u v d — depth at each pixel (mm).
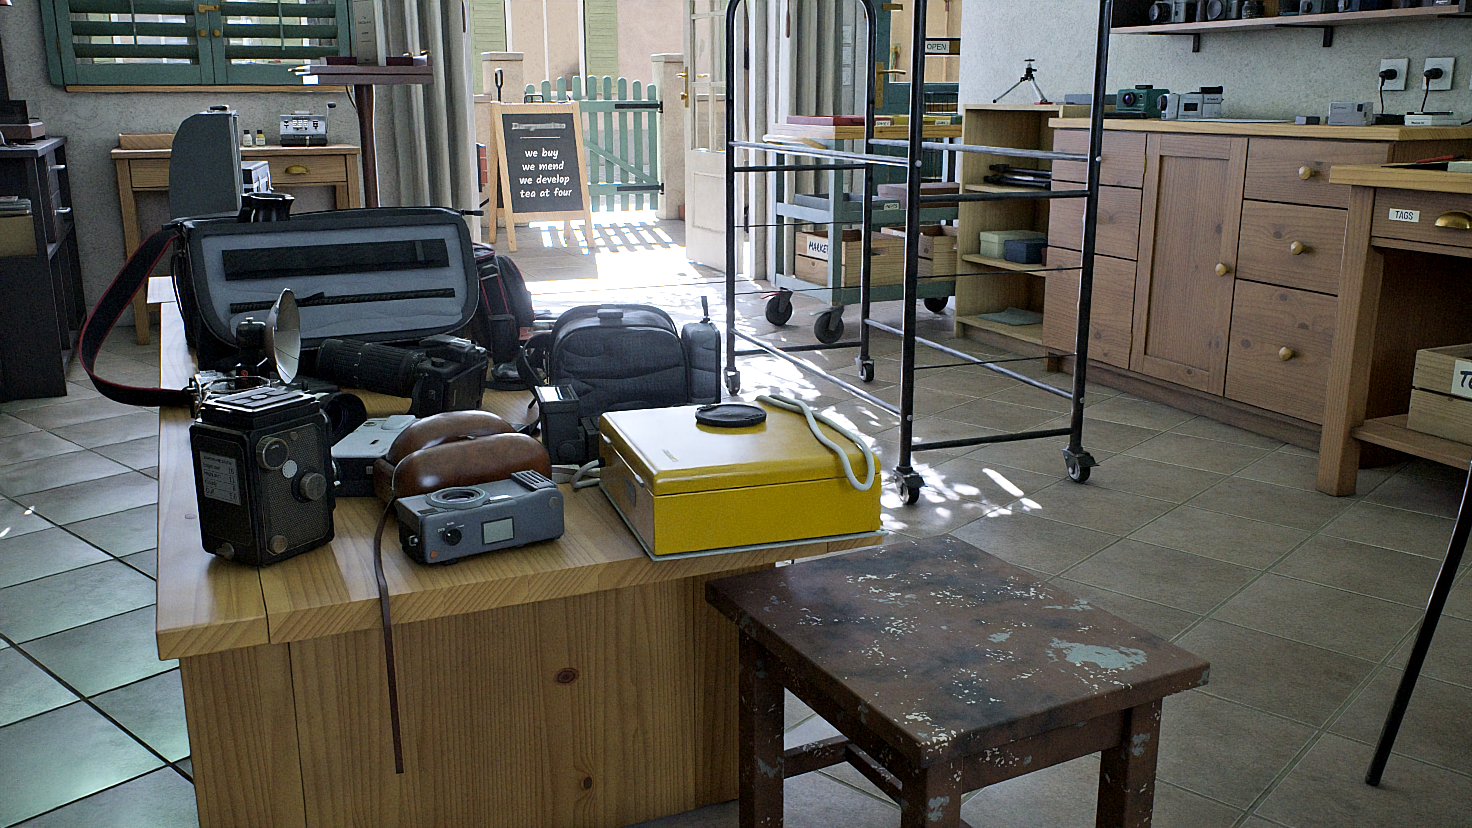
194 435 1266
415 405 1724
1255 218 3446
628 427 1423
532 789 1605
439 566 1272
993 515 2906
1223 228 3555
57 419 3777
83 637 2266
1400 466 3278
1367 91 3596
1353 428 2994
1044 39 4883
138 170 4745
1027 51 4986
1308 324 3319
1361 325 2929
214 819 1448
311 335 1947
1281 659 2169
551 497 1319
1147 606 2392
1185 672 1269
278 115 5348
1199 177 3629
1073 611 1409
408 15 5295
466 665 1530
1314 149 3245
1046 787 1772
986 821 1690
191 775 1808
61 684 2090
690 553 1285
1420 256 3171
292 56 5309
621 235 8562
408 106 5476
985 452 3412
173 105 5180
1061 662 1283
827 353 4702
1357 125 3181
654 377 1744
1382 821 1688
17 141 4232
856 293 4829
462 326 2062
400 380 1806
